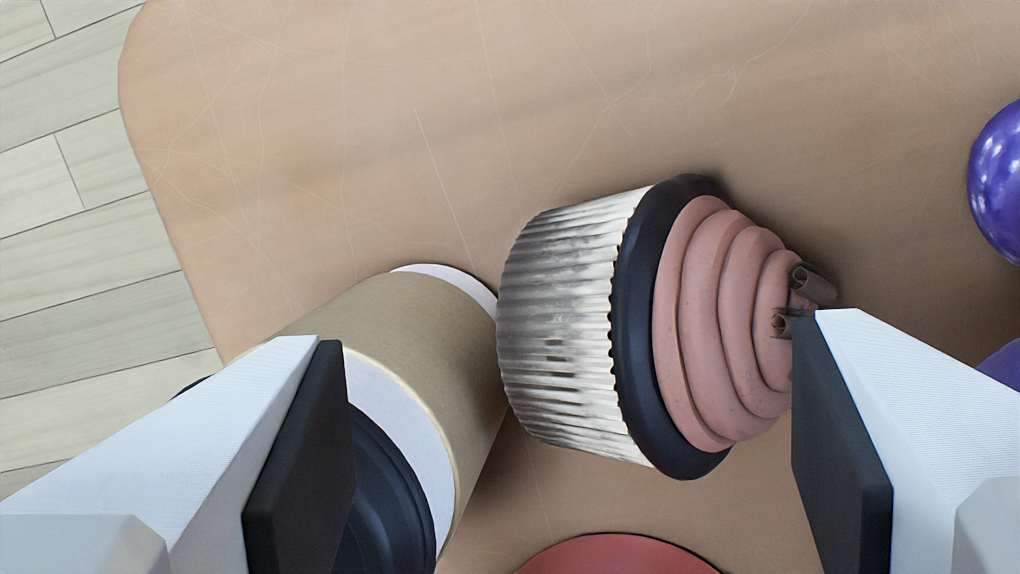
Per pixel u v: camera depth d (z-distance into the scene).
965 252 0.319
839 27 0.312
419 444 0.292
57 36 1.234
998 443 0.081
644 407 0.295
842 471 0.095
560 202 0.353
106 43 1.218
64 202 1.296
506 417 0.381
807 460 0.111
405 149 0.363
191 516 0.081
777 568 0.367
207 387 0.108
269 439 0.102
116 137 1.249
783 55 0.319
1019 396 0.090
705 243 0.297
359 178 0.371
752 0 0.317
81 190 1.284
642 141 0.339
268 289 0.394
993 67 0.302
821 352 0.109
